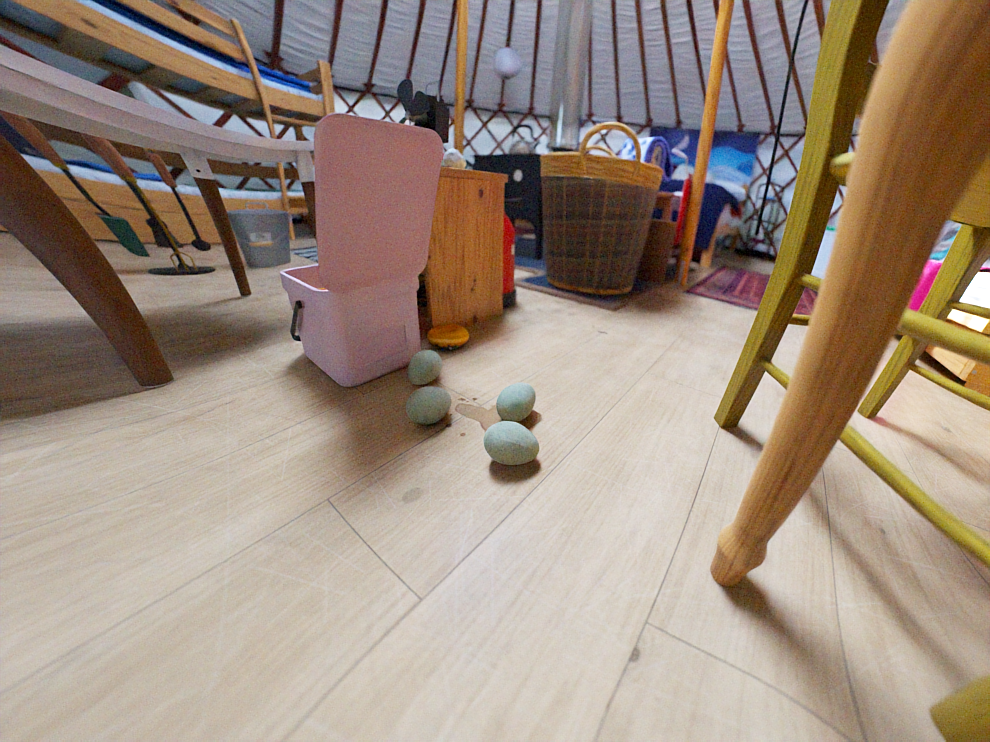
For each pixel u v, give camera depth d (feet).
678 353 2.826
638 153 3.385
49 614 0.749
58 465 1.091
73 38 4.861
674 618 0.902
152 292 2.845
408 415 1.520
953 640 0.854
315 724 0.596
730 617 0.905
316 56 8.476
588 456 1.564
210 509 0.974
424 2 7.764
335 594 0.819
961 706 0.655
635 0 7.909
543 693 0.692
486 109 12.866
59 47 5.271
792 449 0.730
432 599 0.872
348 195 1.310
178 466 1.109
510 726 0.625
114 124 1.436
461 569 0.980
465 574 0.966
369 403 1.709
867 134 0.496
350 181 1.281
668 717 0.664
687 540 1.178
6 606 0.769
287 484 1.130
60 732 0.614
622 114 13.340
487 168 5.938
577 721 0.646
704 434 1.810
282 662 0.668
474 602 0.888
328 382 1.827
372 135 1.242
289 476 1.167
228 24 5.089
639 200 3.749
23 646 0.710
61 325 2.049
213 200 2.523
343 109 9.985
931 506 0.728
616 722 0.650
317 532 0.983
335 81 9.484
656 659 0.789
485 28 9.061
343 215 1.343
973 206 1.040
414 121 2.064
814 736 0.650
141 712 0.618
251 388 1.641
